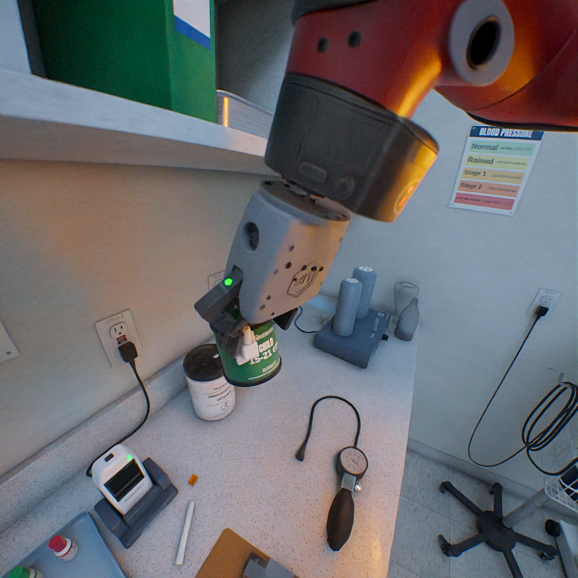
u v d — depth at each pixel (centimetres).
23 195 27.5
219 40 43.6
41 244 30.7
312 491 42.7
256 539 35.3
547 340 81.8
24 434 33.4
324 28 9.4
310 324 98.6
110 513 32.6
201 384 49.2
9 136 12.0
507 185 72.6
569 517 98.1
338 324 80.2
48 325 33.8
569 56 10.6
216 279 65.7
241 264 17.2
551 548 81.6
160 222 46.8
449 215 85.2
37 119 9.0
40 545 29.4
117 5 15.6
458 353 101.6
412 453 133.0
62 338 36.0
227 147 19.1
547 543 89.6
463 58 9.6
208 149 19.3
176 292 55.2
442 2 8.0
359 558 33.4
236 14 40.1
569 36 10.0
